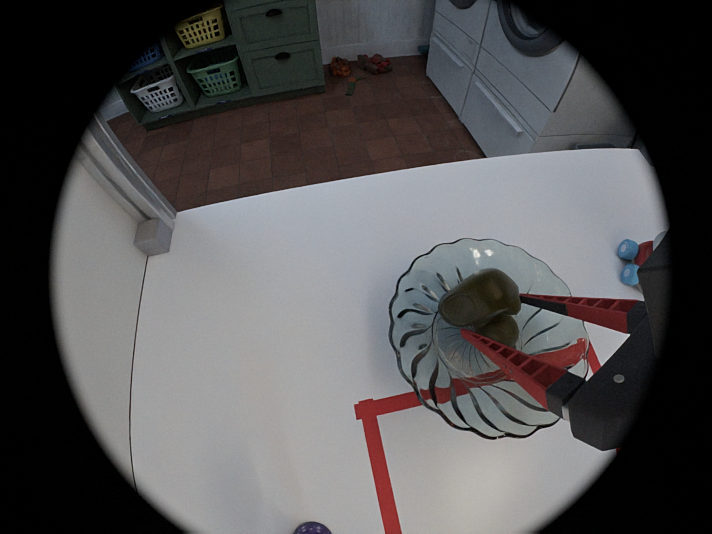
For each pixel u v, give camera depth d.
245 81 1.953
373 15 1.982
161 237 0.364
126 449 0.252
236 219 0.404
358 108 1.907
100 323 0.268
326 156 1.667
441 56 1.776
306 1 1.386
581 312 0.207
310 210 0.408
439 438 0.267
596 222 0.390
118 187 0.312
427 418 0.276
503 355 0.205
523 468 0.249
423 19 2.062
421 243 0.376
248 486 0.248
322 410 0.282
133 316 0.326
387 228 0.389
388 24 2.065
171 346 0.316
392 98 1.964
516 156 0.458
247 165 1.653
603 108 1.030
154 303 0.343
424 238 0.380
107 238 0.300
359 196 0.419
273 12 1.386
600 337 0.308
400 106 1.911
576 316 0.213
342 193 0.422
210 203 1.516
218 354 0.311
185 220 0.407
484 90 1.405
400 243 0.377
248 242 0.384
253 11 1.364
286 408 0.284
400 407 0.282
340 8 1.890
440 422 0.274
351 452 0.263
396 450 0.263
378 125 1.804
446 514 0.234
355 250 0.373
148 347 0.315
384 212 0.403
